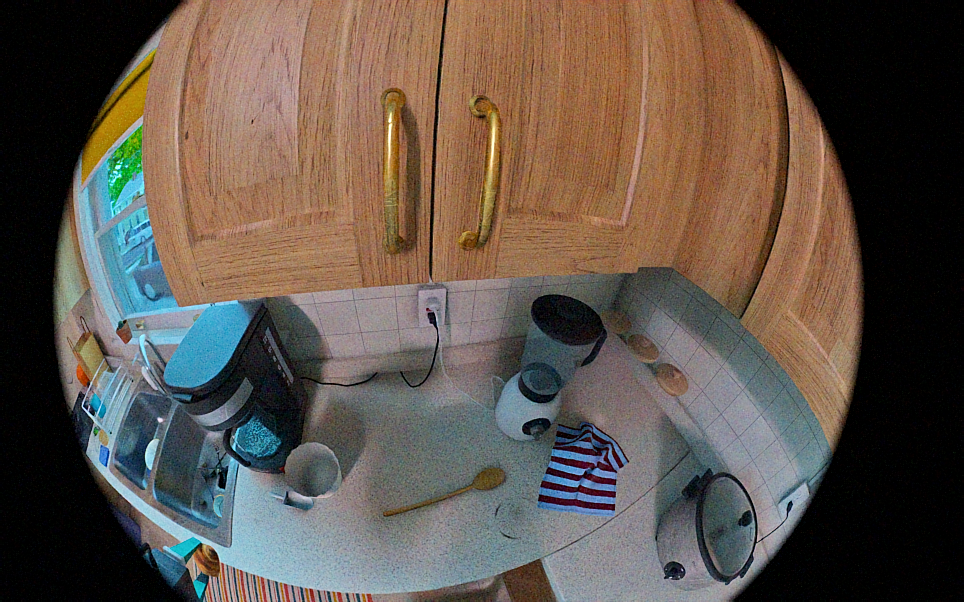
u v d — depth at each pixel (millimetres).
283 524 293
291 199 172
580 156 210
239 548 183
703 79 158
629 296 798
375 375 714
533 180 219
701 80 160
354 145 160
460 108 163
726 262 259
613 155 215
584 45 135
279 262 193
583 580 232
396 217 164
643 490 395
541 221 242
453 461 514
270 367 433
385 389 681
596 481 445
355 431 551
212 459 449
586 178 225
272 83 105
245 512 273
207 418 234
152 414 382
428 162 184
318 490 371
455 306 676
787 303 125
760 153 124
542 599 314
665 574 149
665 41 114
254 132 124
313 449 420
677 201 301
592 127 192
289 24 74
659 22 93
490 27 120
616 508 373
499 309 724
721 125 182
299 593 395
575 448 473
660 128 199
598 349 473
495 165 157
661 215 309
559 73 155
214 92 81
